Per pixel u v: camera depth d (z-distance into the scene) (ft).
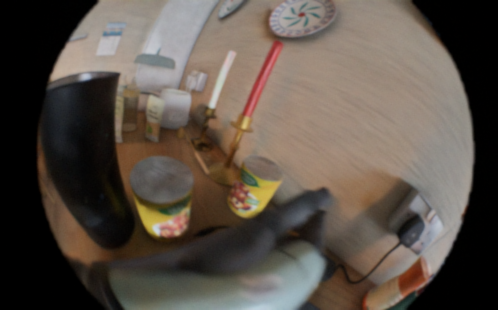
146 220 0.347
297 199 0.253
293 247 0.166
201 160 1.040
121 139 0.766
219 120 1.494
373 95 0.538
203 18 1.798
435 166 0.250
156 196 0.323
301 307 0.266
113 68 2.273
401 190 0.439
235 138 0.946
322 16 0.566
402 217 0.351
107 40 1.262
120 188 0.299
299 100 0.871
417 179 0.359
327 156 0.775
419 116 0.332
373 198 0.570
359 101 0.606
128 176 0.602
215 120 1.549
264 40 1.005
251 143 1.190
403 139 0.435
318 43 0.699
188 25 1.733
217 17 1.592
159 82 2.182
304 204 0.246
